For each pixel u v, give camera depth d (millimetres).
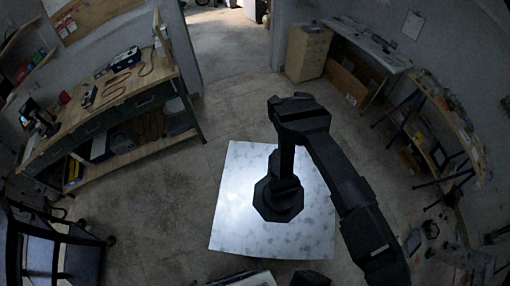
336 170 195
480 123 495
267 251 533
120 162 1365
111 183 1467
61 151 876
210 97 1972
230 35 2860
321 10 1516
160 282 985
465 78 566
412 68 1185
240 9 3817
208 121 1782
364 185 168
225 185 679
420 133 1063
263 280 478
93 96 863
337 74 1799
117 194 1402
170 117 1541
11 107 669
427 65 977
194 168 1512
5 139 747
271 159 715
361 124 1630
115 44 1062
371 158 1412
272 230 573
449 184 798
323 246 517
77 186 1256
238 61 2338
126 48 1145
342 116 1702
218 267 1063
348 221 132
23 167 663
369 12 1348
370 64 1763
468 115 637
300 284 170
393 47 1247
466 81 564
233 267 1059
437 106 731
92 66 1081
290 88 1967
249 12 3029
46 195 1103
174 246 1155
